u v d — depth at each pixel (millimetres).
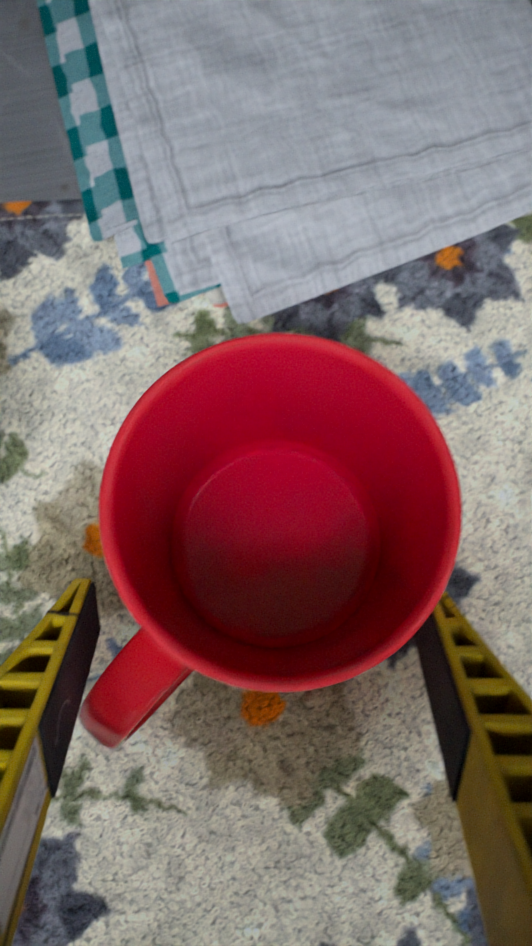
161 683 166
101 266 264
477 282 265
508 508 247
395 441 192
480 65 269
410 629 158
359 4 275
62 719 151
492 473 250
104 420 252
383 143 260
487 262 267
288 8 274
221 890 220
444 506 168
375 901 220
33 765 134
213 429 216
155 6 273
